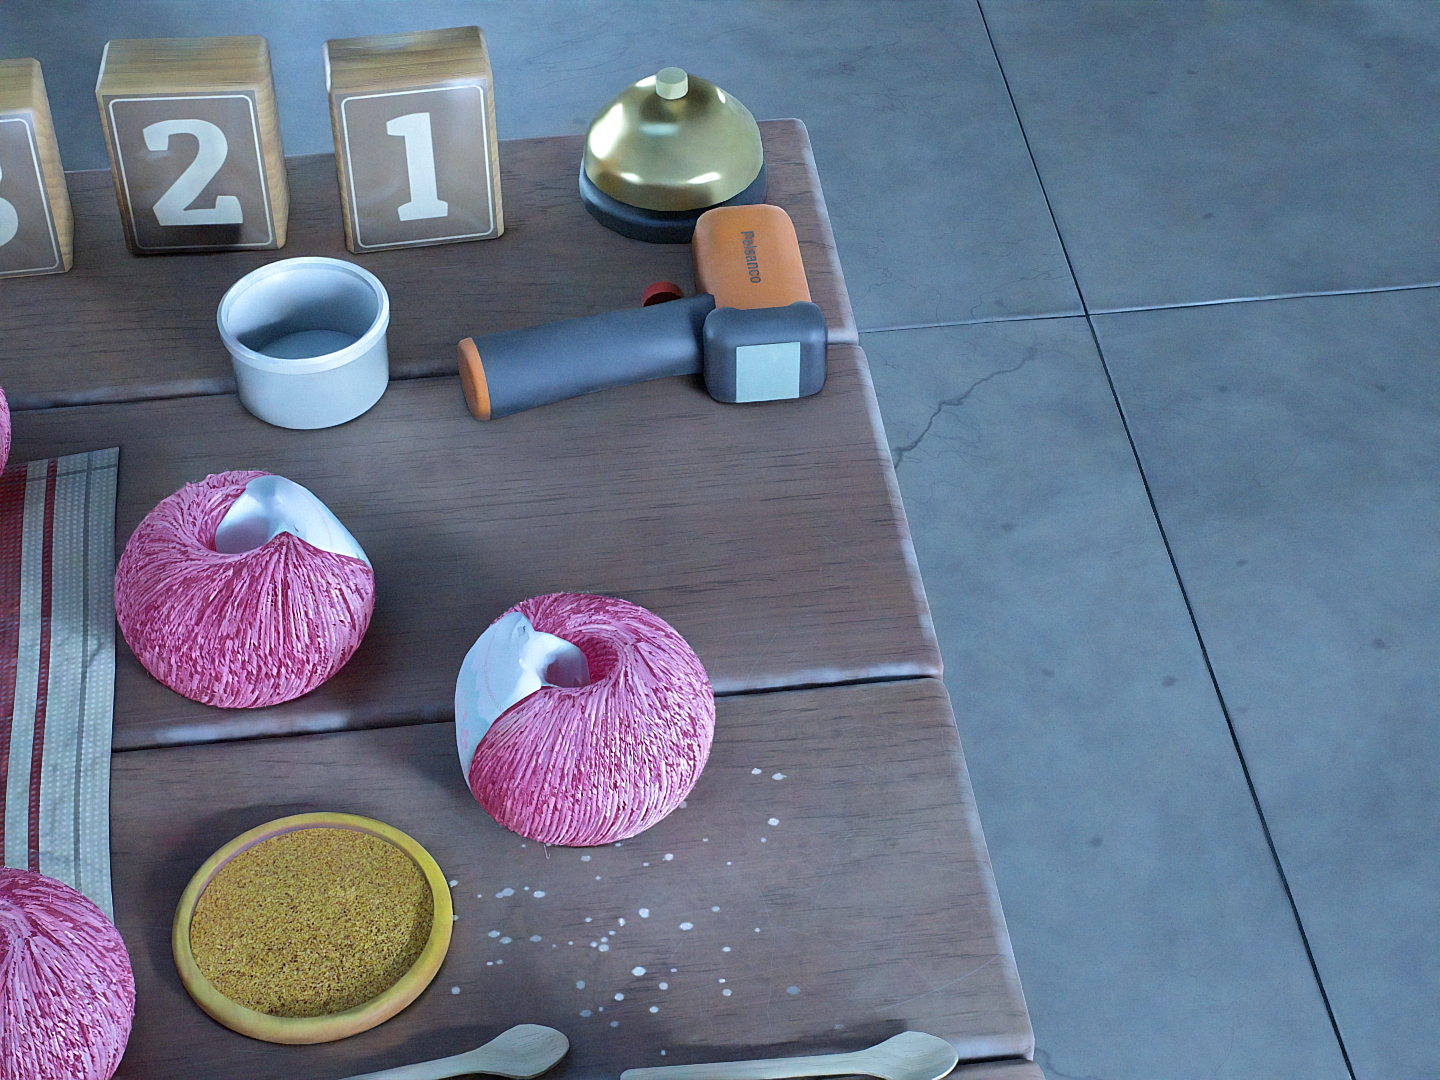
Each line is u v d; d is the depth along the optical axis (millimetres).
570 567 1025
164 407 1093
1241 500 2359
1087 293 2571
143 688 979
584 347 1069
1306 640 2234
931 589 2280
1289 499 2360
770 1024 870
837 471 1064
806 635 998
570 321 1079
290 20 2918
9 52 2875
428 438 1079
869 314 2548
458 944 894
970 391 2466
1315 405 2451
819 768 950
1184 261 2606
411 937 889
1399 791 2114
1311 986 1977
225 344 1064
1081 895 2039
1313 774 2128
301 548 944
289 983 876
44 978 812
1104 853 2069
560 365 1067
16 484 1056
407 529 1040
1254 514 2346
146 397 1103
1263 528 2333
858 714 969
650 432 1081
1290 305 2556
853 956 890
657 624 922
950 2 2941
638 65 2854
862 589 1016
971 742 2153
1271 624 2248
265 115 1118
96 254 1167
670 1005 876
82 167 2723
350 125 1116
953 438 2419
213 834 929
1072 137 2757
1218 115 2785
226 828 931
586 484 1059
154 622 939
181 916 891
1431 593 2273
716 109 1163
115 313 1137
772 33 2897
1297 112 2788
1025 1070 858
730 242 1107
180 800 940
